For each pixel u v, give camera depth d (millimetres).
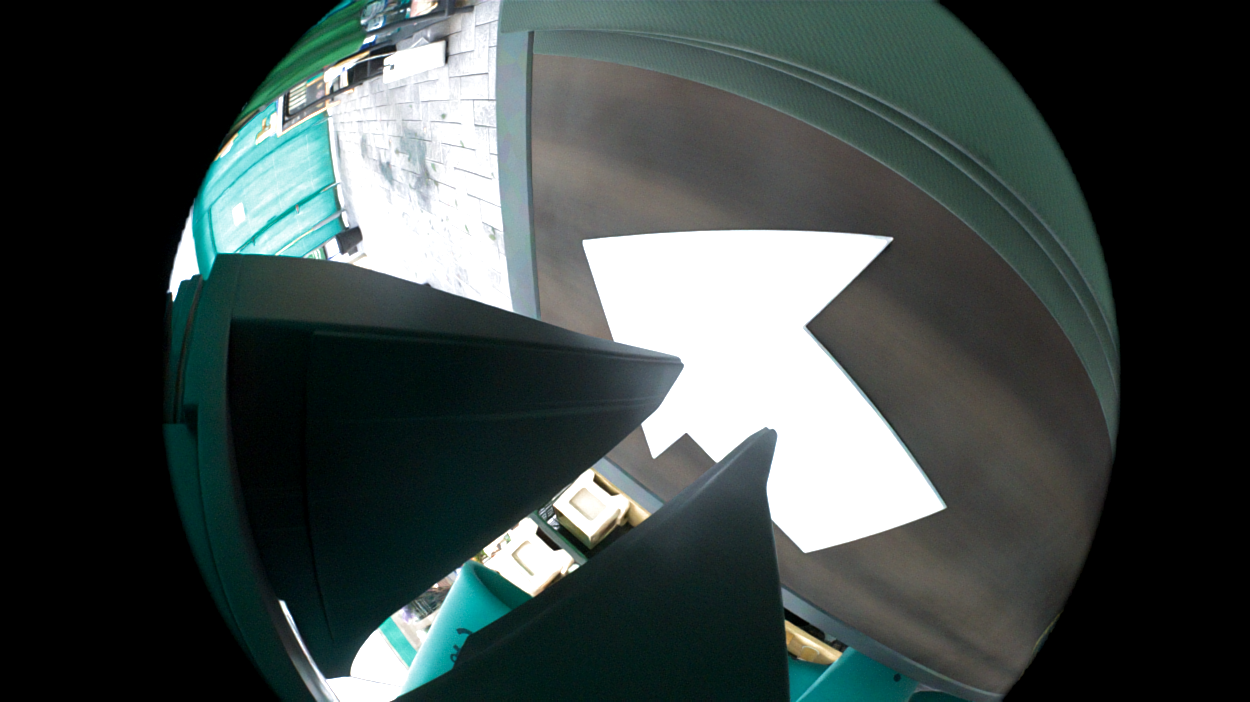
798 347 99
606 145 102
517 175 132
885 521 106
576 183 118
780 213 83
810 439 112
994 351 61
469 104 1144
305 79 722
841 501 116
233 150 1334
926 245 63
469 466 52
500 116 119
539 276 161
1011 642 73
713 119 78
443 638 150
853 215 71
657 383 79
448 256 1938
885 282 74
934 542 96
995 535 76
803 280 88
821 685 154
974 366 66
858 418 97
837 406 100
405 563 53
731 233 93
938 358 73
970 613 93
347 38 492
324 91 1865
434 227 1877
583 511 1916
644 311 130
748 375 116
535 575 1690
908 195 60
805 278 87
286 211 2726
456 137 1308
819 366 97
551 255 148
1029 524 64
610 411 72
